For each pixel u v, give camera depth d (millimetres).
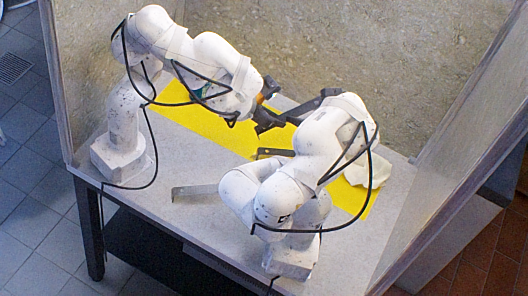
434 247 1961
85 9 1268
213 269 2014
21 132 2626
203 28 1735
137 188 1445
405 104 1505
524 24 1021
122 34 1140
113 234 2077
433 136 1501
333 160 1014
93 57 1416
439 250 1956
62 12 1194
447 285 2269
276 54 1645
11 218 2368
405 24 1330
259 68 1725
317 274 1415
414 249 1012
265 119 1249
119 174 1513
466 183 829
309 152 1013
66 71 1334
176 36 1109
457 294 2246
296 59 1616
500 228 2440
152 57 1347
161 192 1533
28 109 2705
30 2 3146
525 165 2189
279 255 1356
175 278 1989
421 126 1525
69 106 1433
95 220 1838
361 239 1476
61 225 2360
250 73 1121
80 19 1272
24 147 2578
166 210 1502
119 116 1367
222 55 1105
